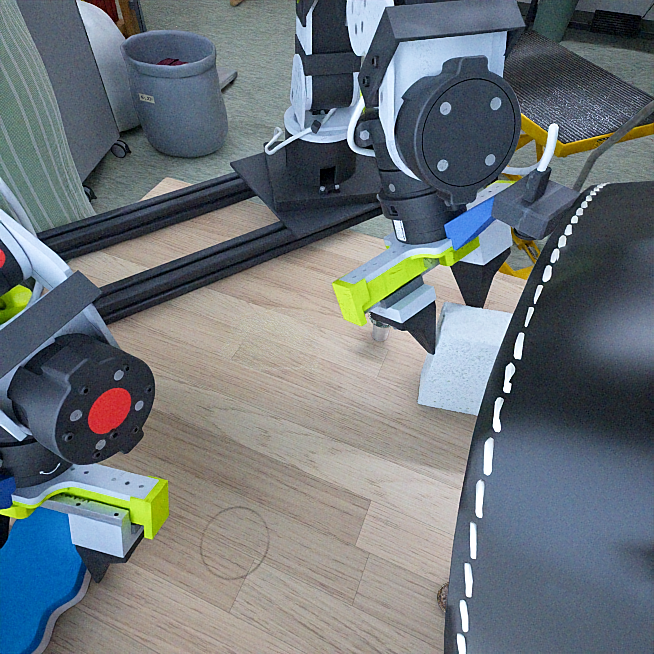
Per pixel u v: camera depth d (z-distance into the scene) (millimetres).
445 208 332
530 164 2415
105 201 2134
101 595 363
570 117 1411
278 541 390
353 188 619
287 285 576
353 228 2060
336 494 415
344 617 357
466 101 251
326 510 406
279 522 399
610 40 3470
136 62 2025
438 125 253
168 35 2256
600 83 1557
